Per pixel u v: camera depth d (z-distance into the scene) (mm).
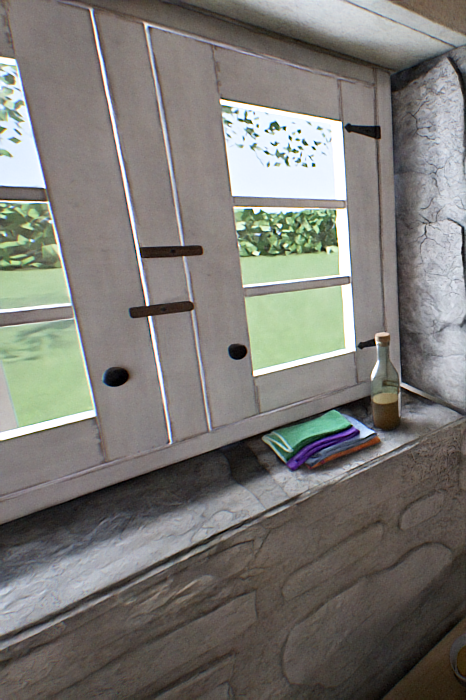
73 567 555
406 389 1129
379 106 967
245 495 691
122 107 652
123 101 652
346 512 762
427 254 987
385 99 975
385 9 687
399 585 889
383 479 807
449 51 852
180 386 766
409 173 1002
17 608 499
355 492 764
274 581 684
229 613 633
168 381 751
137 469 740
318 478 735
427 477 903
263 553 661
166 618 579
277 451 804
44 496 661
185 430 783
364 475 771
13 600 510
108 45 632
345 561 776
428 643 995
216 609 620
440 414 979
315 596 747
